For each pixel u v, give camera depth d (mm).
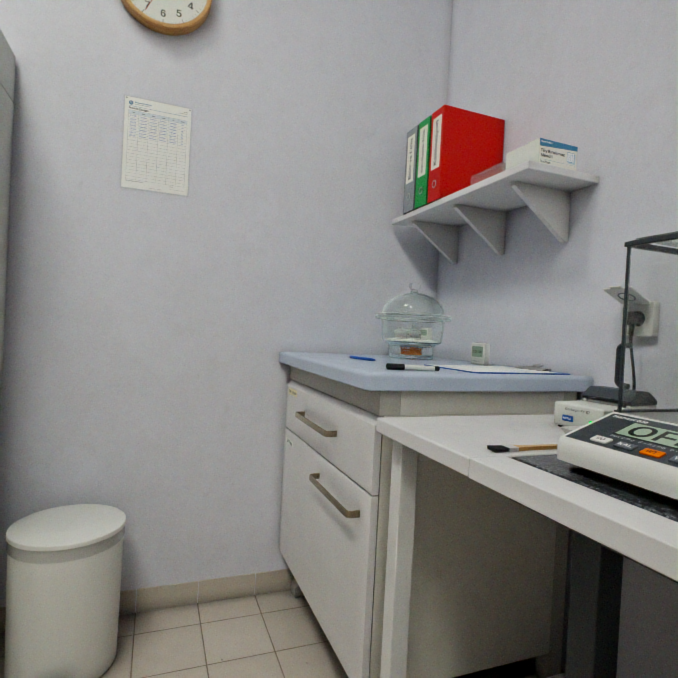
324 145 1775
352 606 1114
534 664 1391
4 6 1406
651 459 540
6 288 1430
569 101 1364
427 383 1062
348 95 1803
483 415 1147
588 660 699
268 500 1740
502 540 1179
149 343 1578
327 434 1249
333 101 1782
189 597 1648
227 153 1649
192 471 1640
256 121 1682
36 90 1442
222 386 1668
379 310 1877
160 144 1569
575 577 726
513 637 1201
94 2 1490
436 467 1103
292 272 1746
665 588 1053
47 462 1482
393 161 1879
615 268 1203
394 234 1891
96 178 1507
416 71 1903
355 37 1806
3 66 1307
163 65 1567
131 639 1454
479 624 1162
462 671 1148
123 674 1308
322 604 1300
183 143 1594
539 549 1223
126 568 1574
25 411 1457
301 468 1534
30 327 1455
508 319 1560
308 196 1759
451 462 733
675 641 1029
